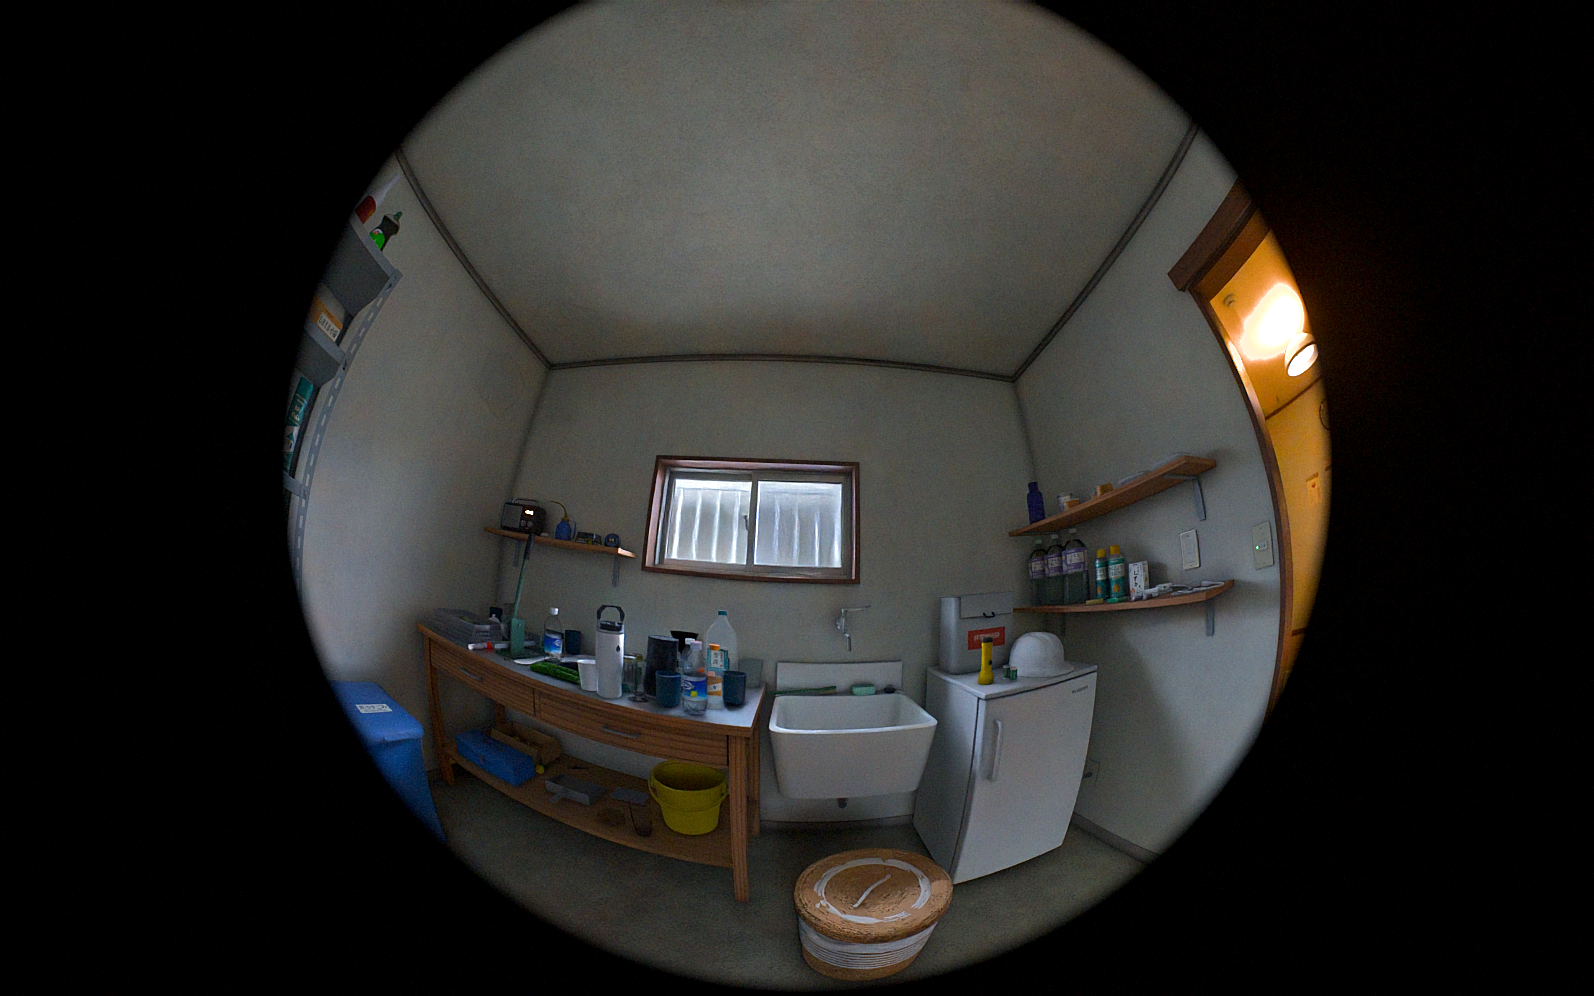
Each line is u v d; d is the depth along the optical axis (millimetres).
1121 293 915
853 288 1357
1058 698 794
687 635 1101
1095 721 875
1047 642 942
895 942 242
